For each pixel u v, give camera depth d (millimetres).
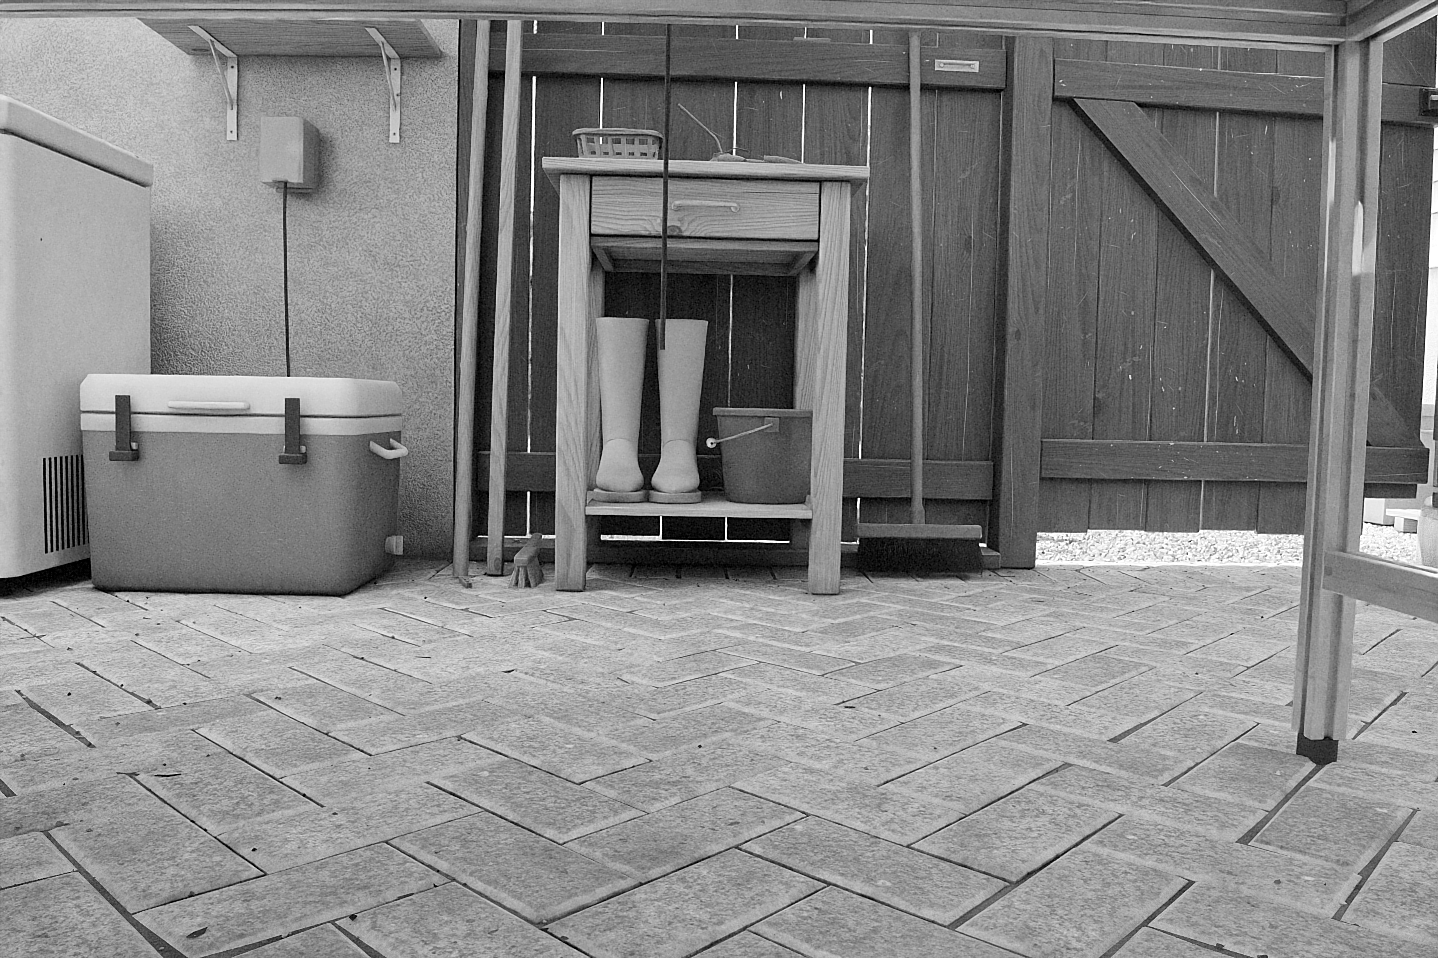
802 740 1167
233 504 1909
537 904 767
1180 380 2573
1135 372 2562
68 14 1067
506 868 826
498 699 1300
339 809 935
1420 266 2607
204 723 1172
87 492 1905
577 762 1078
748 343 2512
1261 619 1904
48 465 1897
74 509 1986
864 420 2534
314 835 876
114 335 2118
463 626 1716
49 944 682
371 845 863
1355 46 1068
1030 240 2428
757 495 2177
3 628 1597
